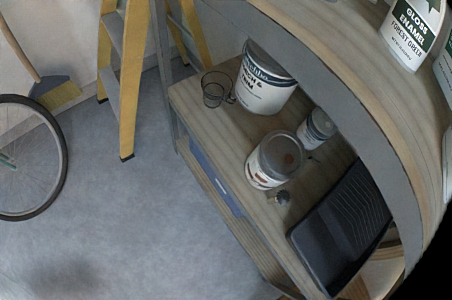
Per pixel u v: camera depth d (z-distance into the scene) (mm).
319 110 446
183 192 933
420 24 64
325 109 129
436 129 64
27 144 1052
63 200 879
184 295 630
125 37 541
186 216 866
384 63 103
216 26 900
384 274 245
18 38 677
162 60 469
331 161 463
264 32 155
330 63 110
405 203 62
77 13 797
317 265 303
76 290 585
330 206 369
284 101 502
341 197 371
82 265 685
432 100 82
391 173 79
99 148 1059
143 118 1165
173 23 995
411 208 54
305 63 131
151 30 1135
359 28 127
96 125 1140
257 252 656
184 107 572
